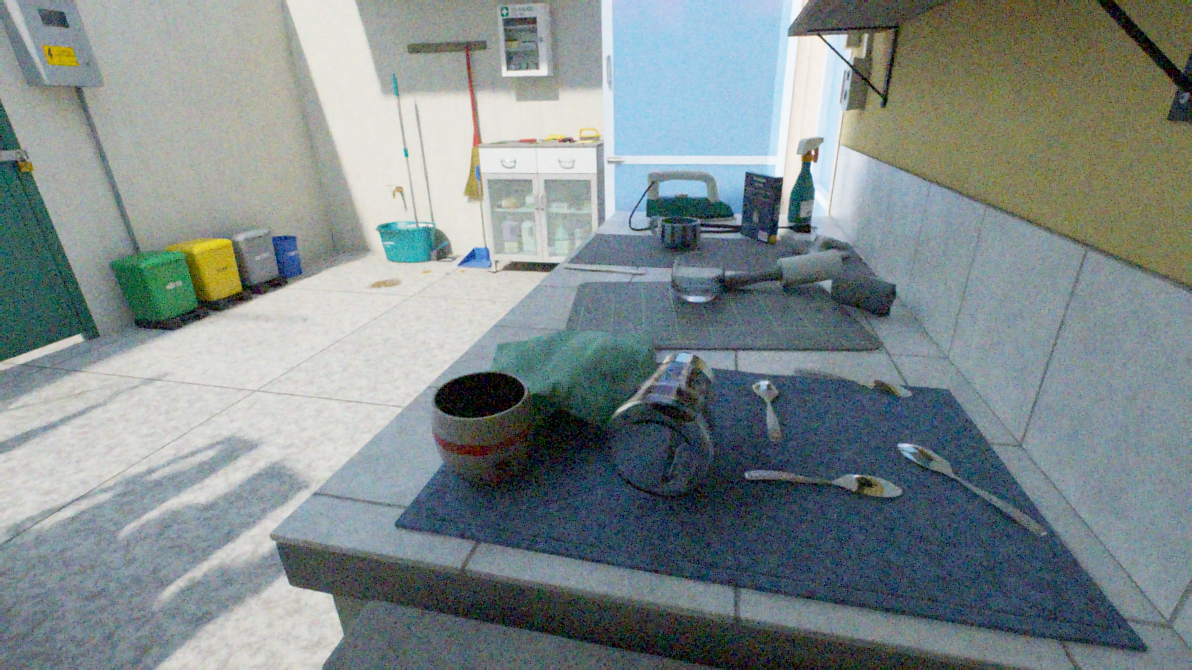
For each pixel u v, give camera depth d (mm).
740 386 637
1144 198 404
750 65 2889
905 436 536
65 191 2710
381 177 4259
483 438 437
